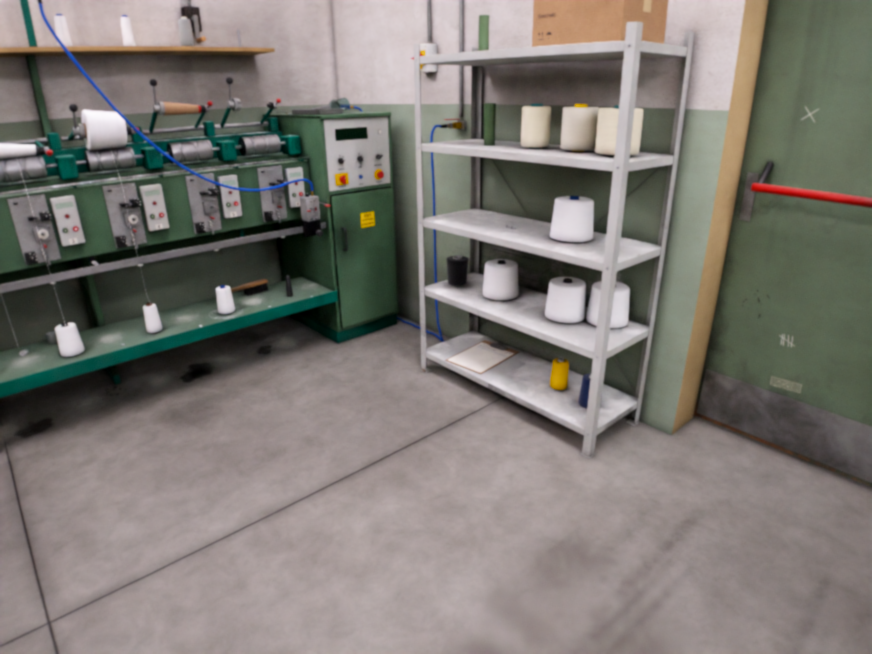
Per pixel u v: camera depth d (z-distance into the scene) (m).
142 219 2.457
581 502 1.958
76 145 2.624
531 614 1.532
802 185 1.878
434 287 2.726
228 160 2.691
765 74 1.865
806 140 1.829
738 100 1.835
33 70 2.341
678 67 1.890
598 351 2.016
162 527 1.857
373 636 1.474
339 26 3.266
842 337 1.910
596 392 2.075
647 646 1.427
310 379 2.835
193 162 2.696
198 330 2.600
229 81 2.616
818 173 1.829
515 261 2.732
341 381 2.812
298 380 2.826
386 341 3.255
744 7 1.681
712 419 2.386
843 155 1.758
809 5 1.705
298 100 3.318
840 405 1.973
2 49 2.122
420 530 1.845
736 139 1.911
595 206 2.305
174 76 2.825
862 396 1.909
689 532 1.806
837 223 1.828
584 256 1.978
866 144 1.700
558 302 2.252
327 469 2.153
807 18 1.720
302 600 1.584
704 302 2.138
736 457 2.174
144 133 2.603
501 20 2.390
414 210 3.214
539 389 2.469
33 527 1.844
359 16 3.102
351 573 1.677
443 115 2.824
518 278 2.748
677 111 1.921
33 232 2.170
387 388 2.740
